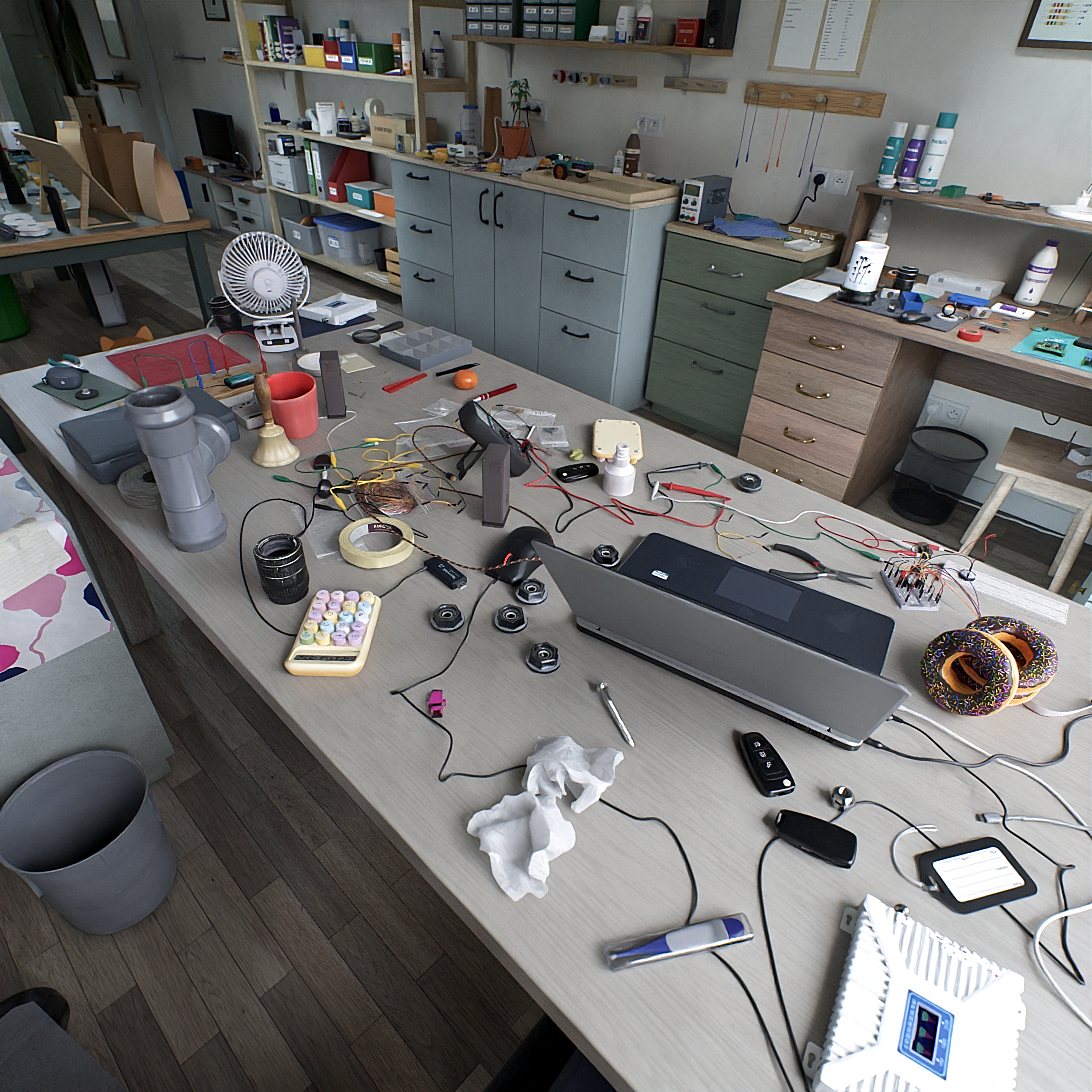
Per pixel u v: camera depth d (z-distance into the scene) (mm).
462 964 1268
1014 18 2041
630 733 786
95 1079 1005
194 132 5806
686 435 3018
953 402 2589
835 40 2371
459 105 3665
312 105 4536
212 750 1617
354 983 1235
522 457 1199
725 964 590
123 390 1439
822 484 2379
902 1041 530
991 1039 534
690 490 1202
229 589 955
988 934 621
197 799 1513
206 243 5269
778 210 2751
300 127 4345
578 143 3262
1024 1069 538
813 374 2238
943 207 2363
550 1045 783
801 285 2268
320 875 1390
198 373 1523
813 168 2588
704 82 2728
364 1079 1122
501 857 653
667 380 2997
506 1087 750
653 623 746
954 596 1010
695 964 591
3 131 3663
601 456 1270
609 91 3042
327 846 1440
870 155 2450
